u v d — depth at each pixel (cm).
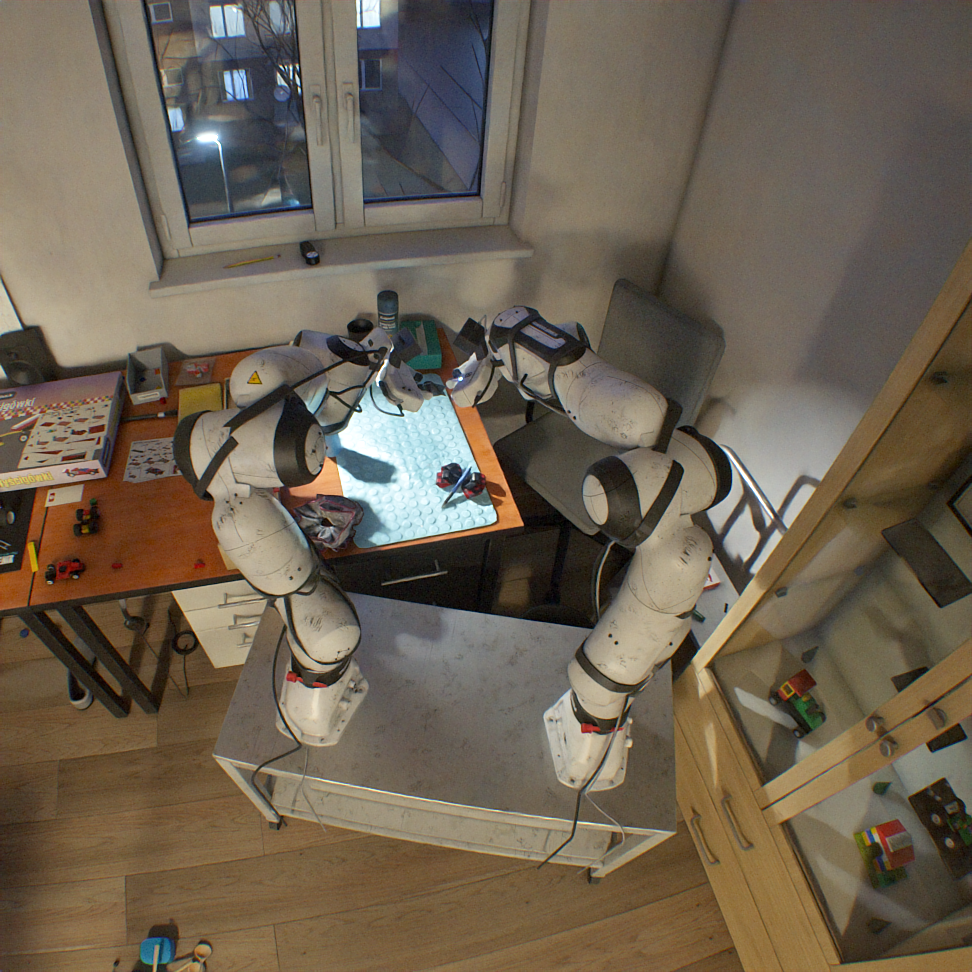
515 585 227.1
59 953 141.3
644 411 82.3
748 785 132.8
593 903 157.8
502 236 191.9
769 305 160.6
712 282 183.5
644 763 122.1
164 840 164.6
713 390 193.7
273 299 185.5
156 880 157.0
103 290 168.5
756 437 176.4
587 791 115.9
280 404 84.4
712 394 194.6
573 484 197.7
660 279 211.9
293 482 82.7
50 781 172.5
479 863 165.0
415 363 186.9
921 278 112.1
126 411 173.8
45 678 194.7
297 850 165.5
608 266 203.5
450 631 141.6
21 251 152.9
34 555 139.2
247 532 82.1
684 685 158.1
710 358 174.1
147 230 161.4
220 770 179.4
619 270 205.7
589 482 82.3
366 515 151.0
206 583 139.3
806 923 113.1
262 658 135.4
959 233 101.1
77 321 173.3
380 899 157.9
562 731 123.7
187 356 192.8
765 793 126.4
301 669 119.4
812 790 110.7
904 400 81.9
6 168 135.9
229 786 176.4
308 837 168.1
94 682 167.5
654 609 85.5
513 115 170.2
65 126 133.2
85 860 158.6
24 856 157.1
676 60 153.9
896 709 88.9
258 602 162.8
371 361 127.2
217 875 159.4
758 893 130.6
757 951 131.5
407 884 160.8
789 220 146.1
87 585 135.3
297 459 80.3
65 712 187.6
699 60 154.7
